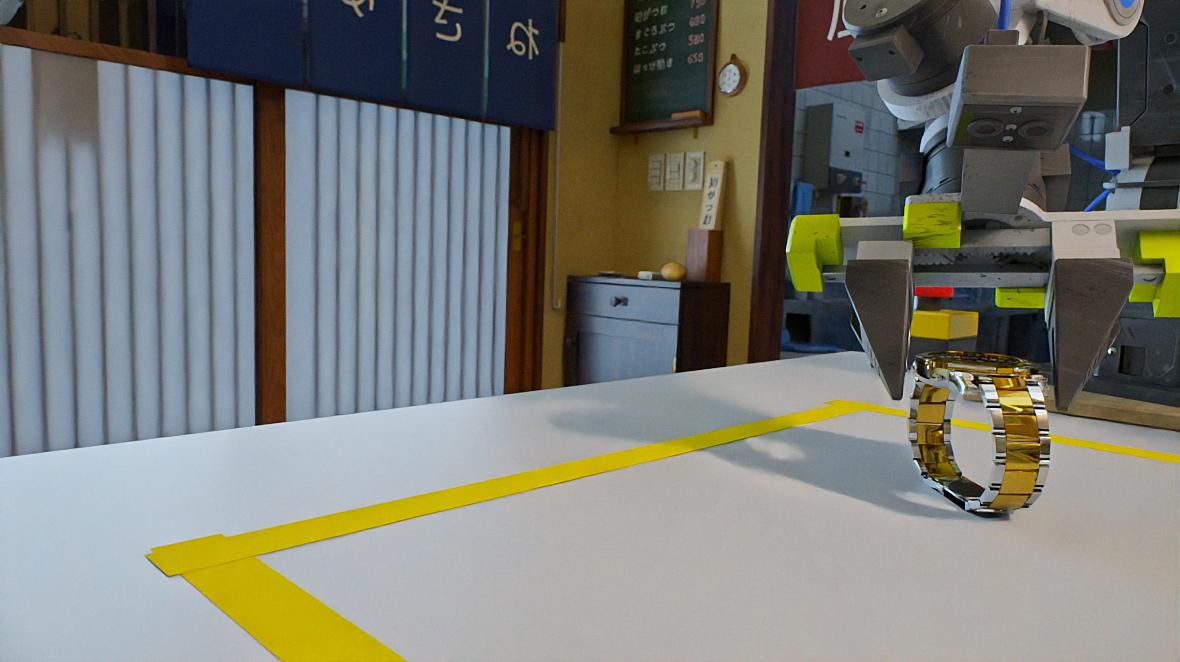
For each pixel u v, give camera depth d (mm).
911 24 350
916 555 262
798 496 323
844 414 501
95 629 193
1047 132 308
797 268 380
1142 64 535
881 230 377
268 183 2034
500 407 484
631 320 2488
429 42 2190
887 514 304
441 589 222
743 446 406
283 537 256
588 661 186
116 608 204
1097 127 5152
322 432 402
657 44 2667
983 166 338
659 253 2716
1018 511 314
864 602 224
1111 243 326
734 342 2512
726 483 338
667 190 2671
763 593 228
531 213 2607
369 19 2063
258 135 2023
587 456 374
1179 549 277
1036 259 366
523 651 190
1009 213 343
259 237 2047
